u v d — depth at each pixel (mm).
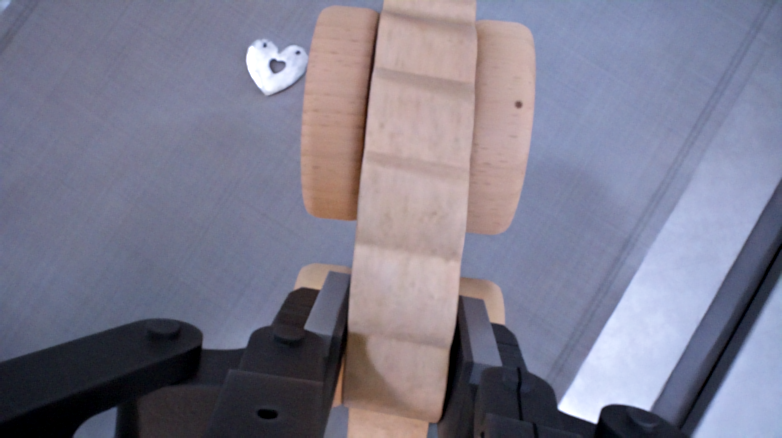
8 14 266
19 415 73
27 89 263
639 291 259
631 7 271
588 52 269
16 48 264
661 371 256
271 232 258
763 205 264
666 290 260
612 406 103
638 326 258
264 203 260
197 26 267
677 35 270
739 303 272
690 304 259
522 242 260
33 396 77
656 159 264
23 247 256
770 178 265
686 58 269
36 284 254
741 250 263
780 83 270
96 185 259
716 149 266
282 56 264
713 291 260
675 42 270
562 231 261
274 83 263
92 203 258
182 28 267
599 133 265
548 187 262
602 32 270
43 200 258
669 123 266
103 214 258
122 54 265
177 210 259
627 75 268
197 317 254
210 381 97
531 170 263
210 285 256
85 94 263
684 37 270
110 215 258
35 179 259
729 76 269
